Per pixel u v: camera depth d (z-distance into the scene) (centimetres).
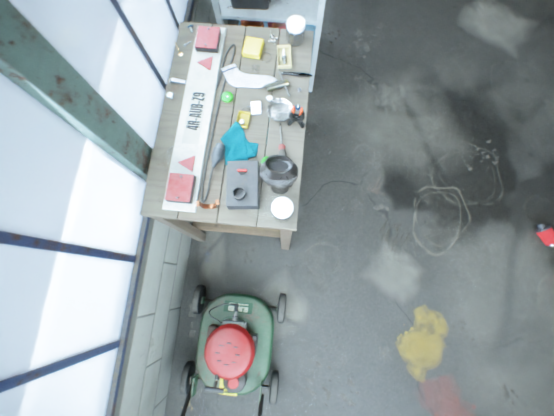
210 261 197.2
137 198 133.2
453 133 214.7
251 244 199.3
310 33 139.7
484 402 177.6
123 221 123.5
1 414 73.6
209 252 198.4
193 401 179.5
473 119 216.9
